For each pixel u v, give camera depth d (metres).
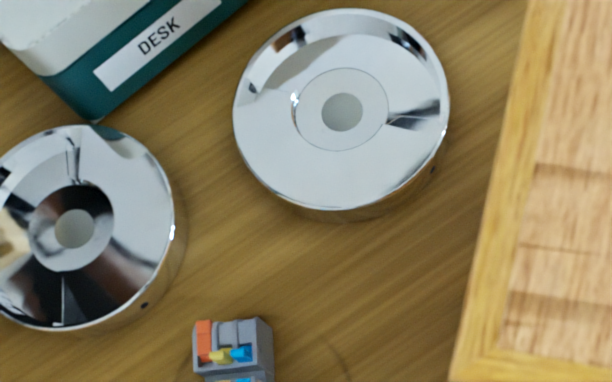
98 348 0.263
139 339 0.262
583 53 0.149
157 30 0.257
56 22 0.232
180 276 0.265
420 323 0.253
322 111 0.262
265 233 0.264
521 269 0.142
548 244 0.143
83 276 0.255
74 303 0.258
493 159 0.261
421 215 0.260
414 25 0.273
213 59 0.279
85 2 0.232
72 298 0.259
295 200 0.252
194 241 0.266
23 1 0.234
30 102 0.283
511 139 0.147
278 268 0.262
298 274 0.261
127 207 0.258
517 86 0.149
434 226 0.259
